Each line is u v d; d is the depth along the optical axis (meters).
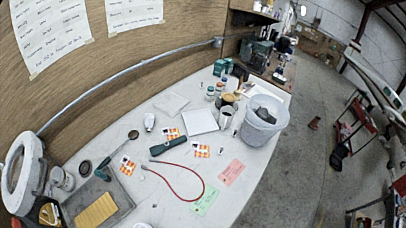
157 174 0.460
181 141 0.552
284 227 0.914
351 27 3.533
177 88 0.838
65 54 0.246
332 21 4.435
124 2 0.312
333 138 1.806
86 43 0.298
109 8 0.284
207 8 0.667
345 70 5.682
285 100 0.865
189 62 0.869
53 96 0.267
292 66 1.436
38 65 0.164
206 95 0.754
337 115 2.344
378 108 4.142
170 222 0.346
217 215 0.377
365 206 0.515
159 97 0.766
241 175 0.489
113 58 0.435
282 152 1.588
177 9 0.525
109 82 0.479
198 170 0.494
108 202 0.343
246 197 0.426
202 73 0.995
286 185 1.267
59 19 0.152
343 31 4.229
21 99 0.132
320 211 0.957
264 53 1.112
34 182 0.068
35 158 0.090
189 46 0.734
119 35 0.395
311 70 4.277
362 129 2.104
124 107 0.624
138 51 0.519
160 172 0.471
